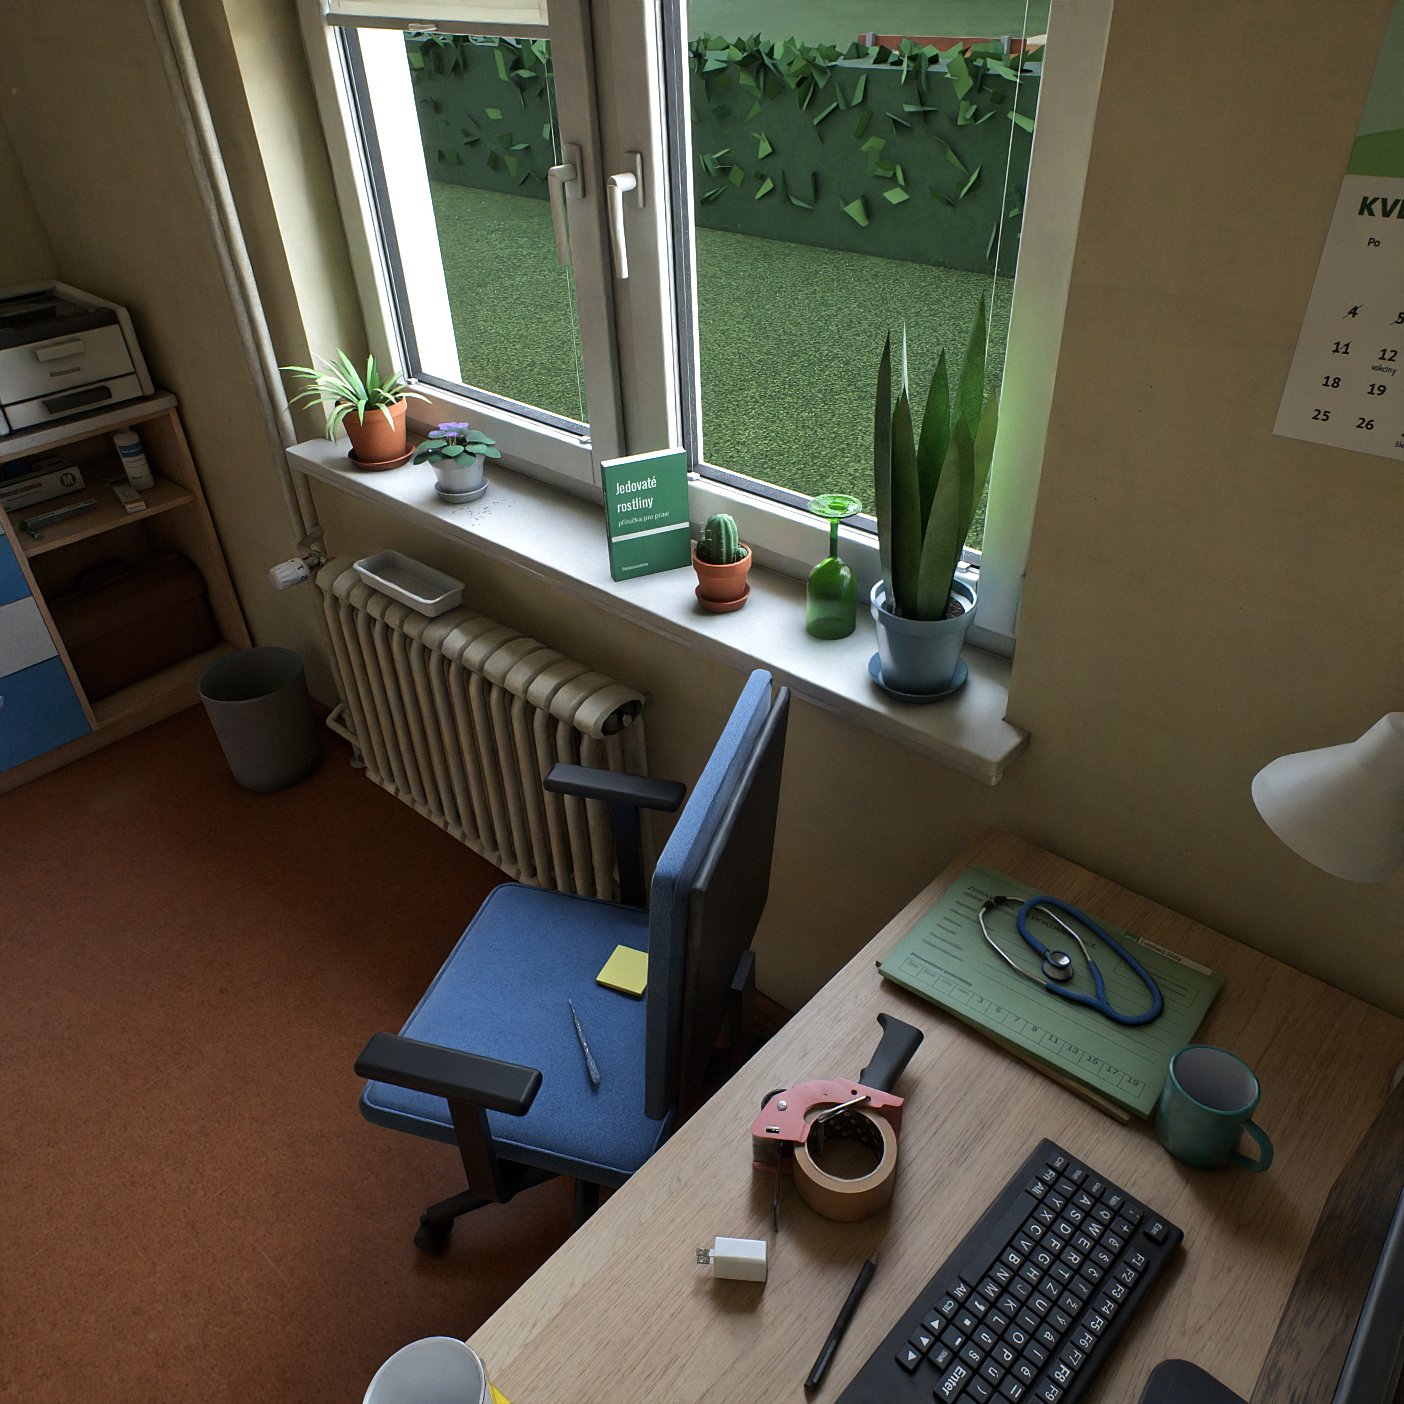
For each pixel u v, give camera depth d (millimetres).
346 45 2011
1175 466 1188
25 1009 2330
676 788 1769
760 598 1783
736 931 1465
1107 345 1179
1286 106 986
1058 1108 1187
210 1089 2149
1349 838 983
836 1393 971
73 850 2725
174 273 2540
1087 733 1415
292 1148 2038
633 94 1585
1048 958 1303
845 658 1630
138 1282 1854
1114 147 1091
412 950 2415
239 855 2686
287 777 2869
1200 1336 1001
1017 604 1519
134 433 2915
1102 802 1448
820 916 1976
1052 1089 1206
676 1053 1354
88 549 3226
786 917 2049
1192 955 1351
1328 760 1006
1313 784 1002
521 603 2182
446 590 2177
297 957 2412
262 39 2025
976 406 1393
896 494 1398
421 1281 1831
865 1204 1075
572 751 1951
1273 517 1144
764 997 2210
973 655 1624
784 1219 1098
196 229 2382
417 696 2365
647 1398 973
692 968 1246
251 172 2140
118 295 2794
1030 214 1282
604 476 1741
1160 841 1415
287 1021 2273
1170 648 1285
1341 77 953
